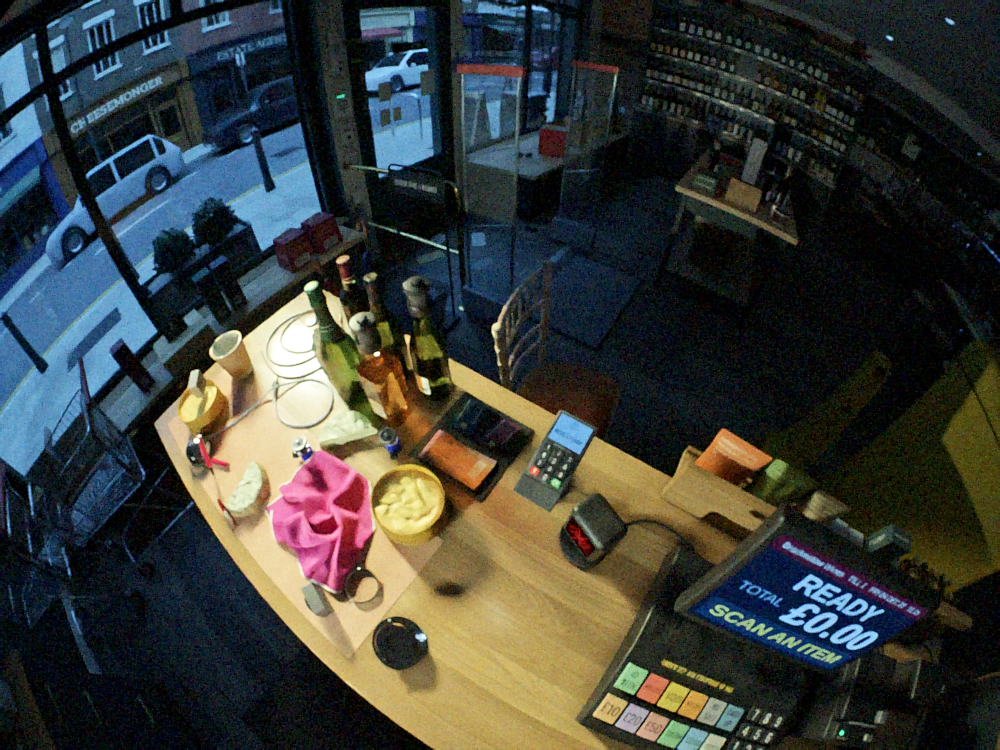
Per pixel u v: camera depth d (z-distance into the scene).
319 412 0.834
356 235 2.199
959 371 0.706
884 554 0.508
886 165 4.580
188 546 1.351
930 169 3.726
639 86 3.949
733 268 2.620
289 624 0.533
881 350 2.473
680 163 4.141
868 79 1.855
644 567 0.637
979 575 0.425
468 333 2.313
